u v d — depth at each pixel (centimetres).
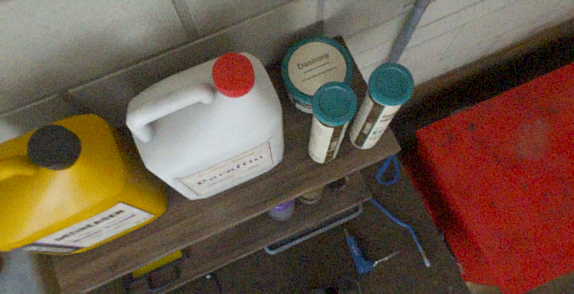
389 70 58.3
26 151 53.9
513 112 155.9
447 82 158.8
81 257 75.6
